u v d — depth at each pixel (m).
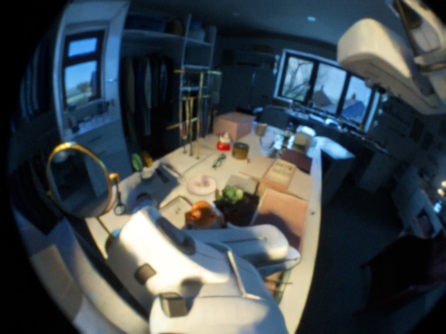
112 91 1.039
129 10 0.758
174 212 0.442
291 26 1.615
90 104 1.013
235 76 3.034
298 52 2.309
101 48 0.850
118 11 0.541
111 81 0.989
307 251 0.393
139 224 0.066
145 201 0.418
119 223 0.340
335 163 1.227
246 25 1.933
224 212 0.406
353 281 0.887
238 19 1.683
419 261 0.448
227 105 3.439
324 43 1.884
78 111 0.889
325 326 0.534
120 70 1.102
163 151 2.402
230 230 0.189
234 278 0.069
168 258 0.062
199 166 0.697
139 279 0.054
